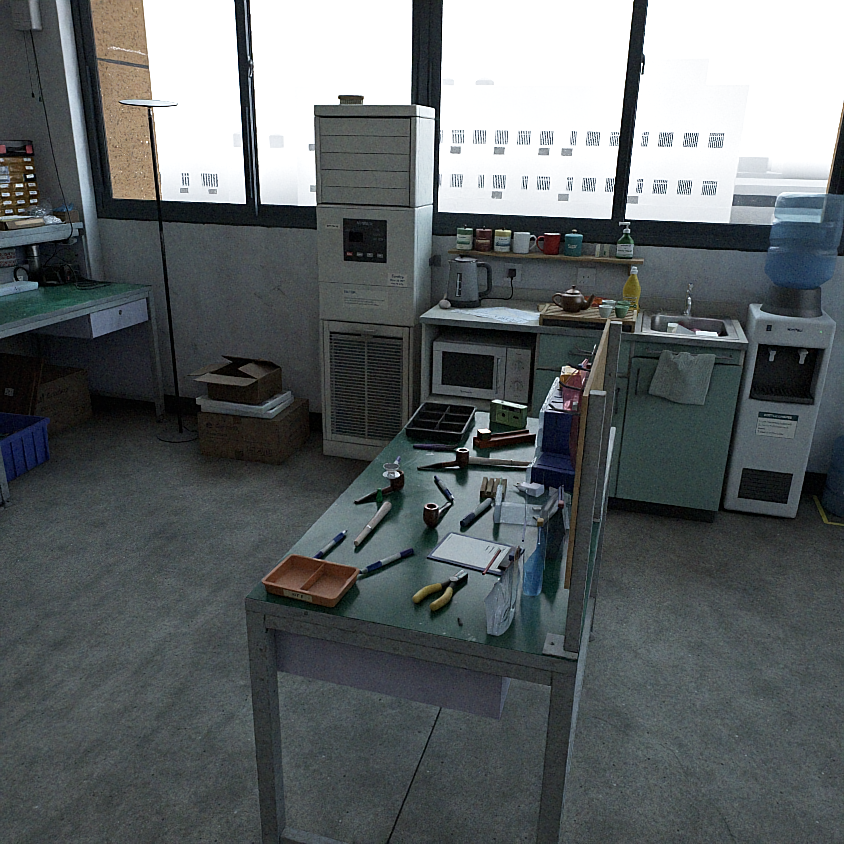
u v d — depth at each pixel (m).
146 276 4.402
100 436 4.266
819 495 3.694
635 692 2.323
